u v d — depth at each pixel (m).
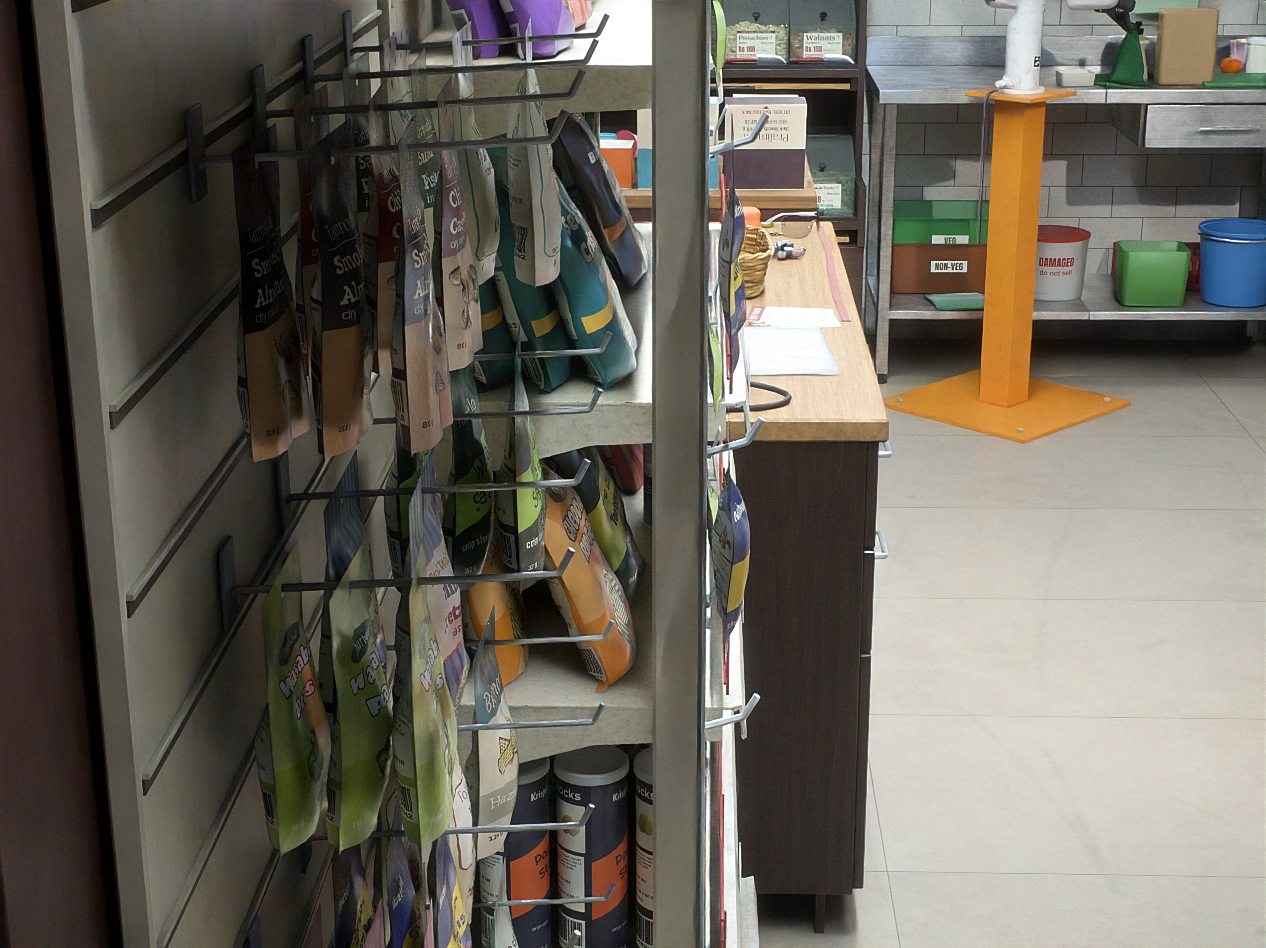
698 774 1.053
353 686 1.206
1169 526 4.918
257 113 1.289
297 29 1.448
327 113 1.299
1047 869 3.361
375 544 1.807
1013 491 5.166
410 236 1.107
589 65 1.847
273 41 1.368
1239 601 4.463
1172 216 6.452
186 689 1.147
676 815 1.060
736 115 4.197
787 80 6.029
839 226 5.934
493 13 1.897
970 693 4.014
